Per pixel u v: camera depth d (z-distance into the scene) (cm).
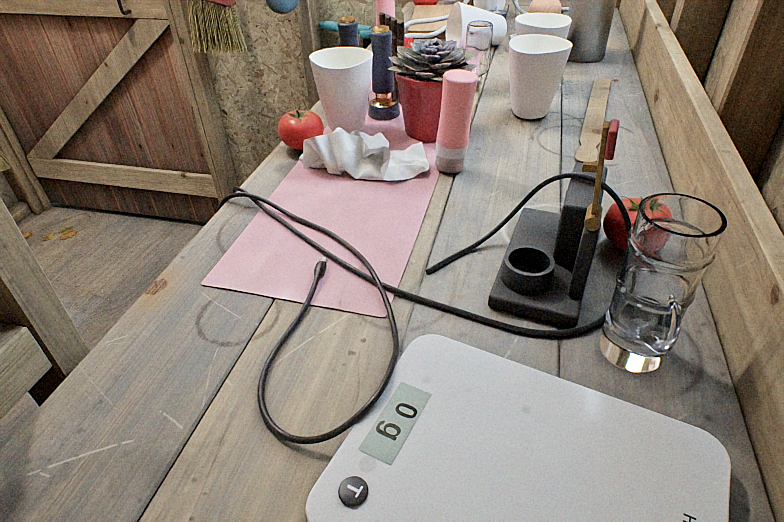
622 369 40.0
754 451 34.9
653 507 30.0
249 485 33.7
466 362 38.7
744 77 53.0
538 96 71.7
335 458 33.0
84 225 211.2
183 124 180.6
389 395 36.6
